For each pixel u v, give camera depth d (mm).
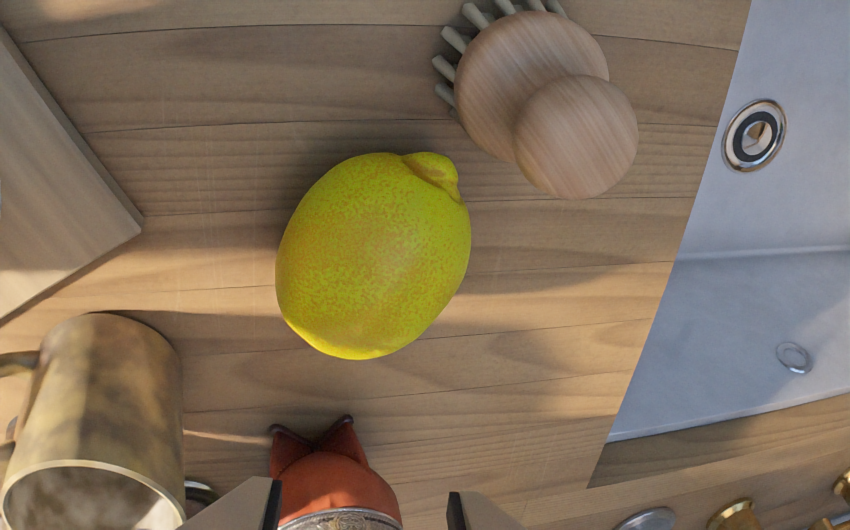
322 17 266
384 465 439
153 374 308
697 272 745
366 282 261
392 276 261
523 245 357
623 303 400
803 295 733
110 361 295
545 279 375
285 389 380
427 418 420
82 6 238
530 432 453
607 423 468
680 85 320
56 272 290
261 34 264
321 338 280
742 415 586
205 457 399
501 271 365
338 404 396
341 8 265
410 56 284
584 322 402
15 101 240
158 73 263
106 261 307
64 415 264
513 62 251
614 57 304
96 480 327
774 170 719
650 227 370
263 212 312
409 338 286
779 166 717
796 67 642
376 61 282
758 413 593
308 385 382
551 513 523
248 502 121
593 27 293
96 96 261
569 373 426
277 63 273
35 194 266
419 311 275
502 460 464
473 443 446
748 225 759
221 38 261
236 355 358
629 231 368
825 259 802
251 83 275
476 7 271
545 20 249
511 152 276
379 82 288
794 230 784
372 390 395
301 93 283
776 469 587
